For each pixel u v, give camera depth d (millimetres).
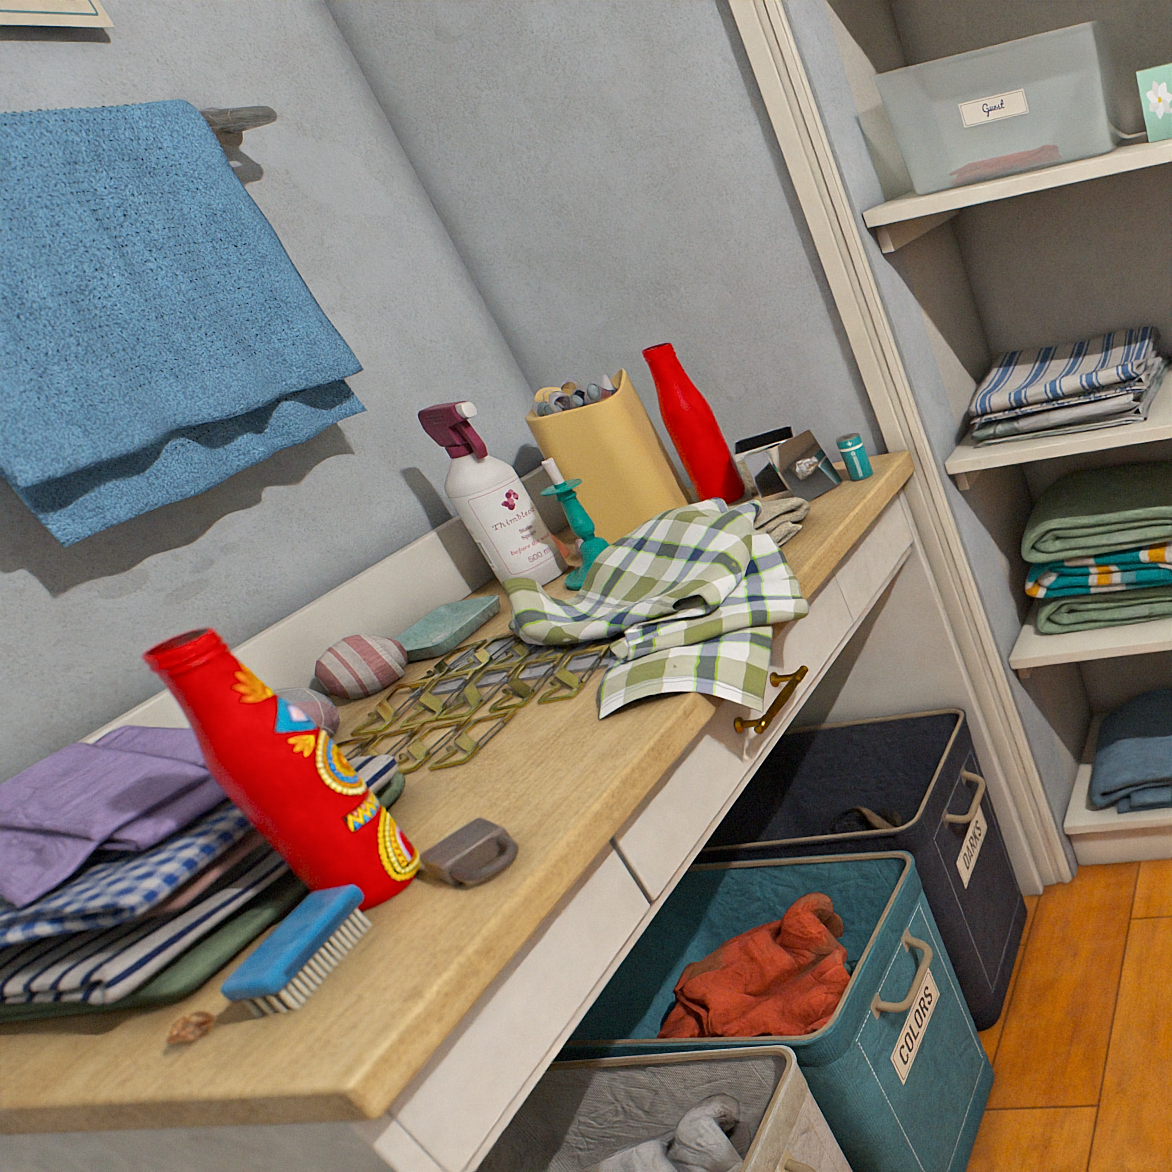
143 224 958
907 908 1372
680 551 1145
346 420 1255
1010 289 1783
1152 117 1363
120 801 757
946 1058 1461
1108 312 1787
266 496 1152
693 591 1059
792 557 1225
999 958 1757
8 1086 676
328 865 735
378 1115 625
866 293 1404
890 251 1424
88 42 1029
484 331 1478
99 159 930
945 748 1767
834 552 1260
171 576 1050
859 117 1405
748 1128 1238
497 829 787
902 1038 1334
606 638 1116
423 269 1388
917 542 1583
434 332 1394
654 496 1413
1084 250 1735
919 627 1665
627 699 955
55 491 906
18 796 802
